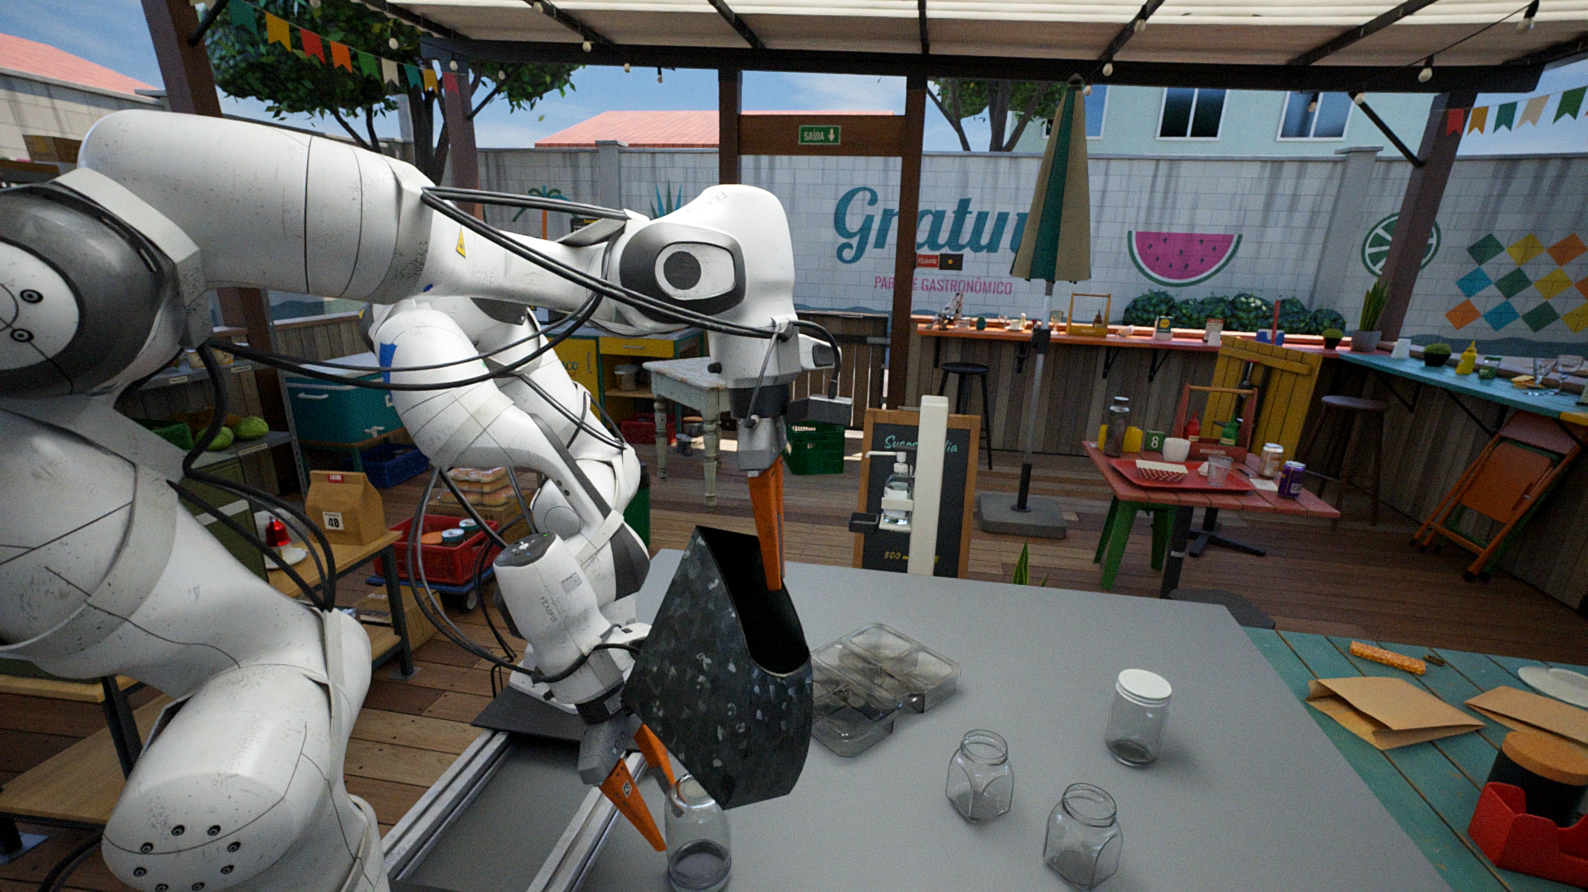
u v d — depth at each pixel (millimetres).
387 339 784
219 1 3425
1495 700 1360
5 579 424
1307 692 1381
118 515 453
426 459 4686
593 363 5199
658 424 4499
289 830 469
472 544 2922
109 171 419
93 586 442
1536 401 3198
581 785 1005
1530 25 2851
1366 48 4356
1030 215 3624
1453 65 4399
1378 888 890
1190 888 875
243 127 456
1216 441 2969
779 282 656
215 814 438
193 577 481
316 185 460
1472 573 3526
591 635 772
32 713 2334
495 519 3145
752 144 5221
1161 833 955
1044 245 3557
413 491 4329
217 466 1804
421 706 2391
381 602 2725
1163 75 4649
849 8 4194
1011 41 4651
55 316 376
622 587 868
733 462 5066
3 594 426
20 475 422
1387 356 4505
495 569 754
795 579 1635
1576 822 1102
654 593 1550
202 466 1767
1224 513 4388
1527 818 981
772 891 852
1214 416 4009
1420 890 891
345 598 3066
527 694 1124
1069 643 1405
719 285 612
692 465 4987
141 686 1666
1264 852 932
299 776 479
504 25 5150
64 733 2244
